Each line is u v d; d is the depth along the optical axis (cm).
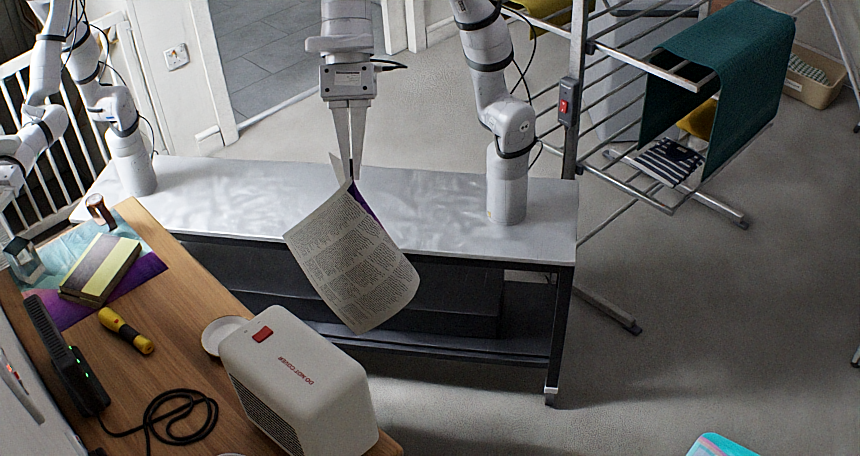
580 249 253.0
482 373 215.9
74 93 395.1
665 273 242.0
